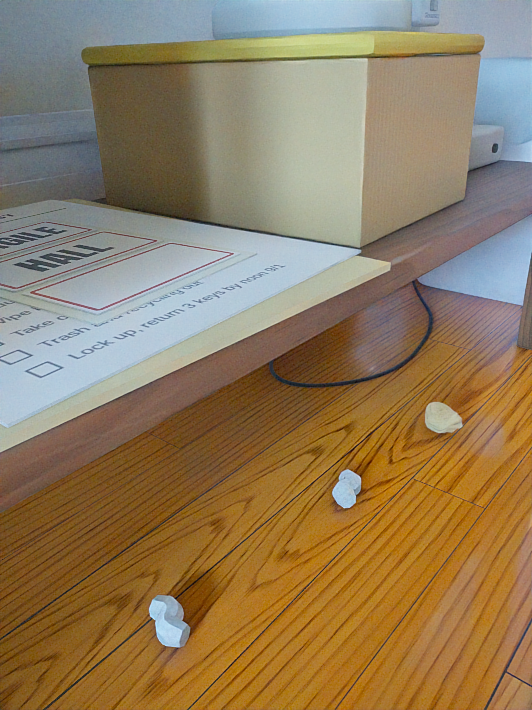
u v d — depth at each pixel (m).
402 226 0.393
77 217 0.427
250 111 0.368
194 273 0.302
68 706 0.309
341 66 0.322
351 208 0.349
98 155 0.553
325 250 0.337
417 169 0.389
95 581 0.382
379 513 0.432
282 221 0.383
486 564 0.386
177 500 0.450
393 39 0.321
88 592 0.374
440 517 0.426
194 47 0.374
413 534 0.412
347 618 0.352
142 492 0.460
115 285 0.288
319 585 0.374
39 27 0.500
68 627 0.352
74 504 0.450
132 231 0.387
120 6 0.550
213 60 0.371
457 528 0.416
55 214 0.437
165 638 0.330
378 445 0.507
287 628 0.347
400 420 0.541
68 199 0.492
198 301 0.270
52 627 0.352
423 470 0.475
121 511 0.441
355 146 0.334
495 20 1.149
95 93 0.445
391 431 0.526
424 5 0.831
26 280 0.298
